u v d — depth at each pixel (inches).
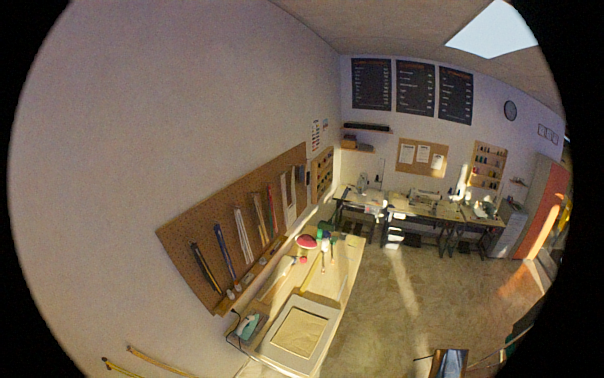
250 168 37.16
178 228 22.60
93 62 8.19
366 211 97.35
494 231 57.23
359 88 89.48
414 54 62.20
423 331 46.37
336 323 35.69
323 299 42.87
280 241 48.39
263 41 32.27
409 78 73.54
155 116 17.96
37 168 4.55
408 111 81.38
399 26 36.97
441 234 91.06
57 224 7.10
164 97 18.38
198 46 20.21
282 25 36.45
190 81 21.15
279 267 49.60
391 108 85.73
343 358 46.08
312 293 45.04
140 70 14.17
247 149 35.36
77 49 5.35
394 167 97.83
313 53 55.27
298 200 59.79
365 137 99.78
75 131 8.86
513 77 26.15
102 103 11.19
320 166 72.23
